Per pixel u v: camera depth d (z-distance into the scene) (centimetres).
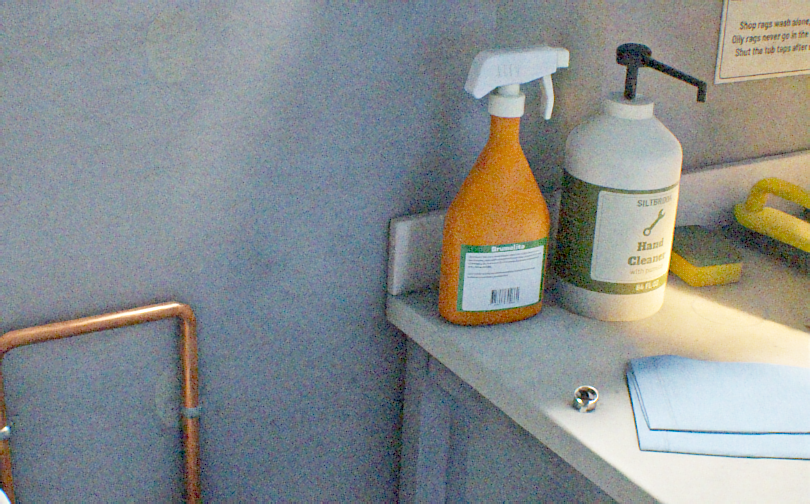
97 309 120.7
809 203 145.9
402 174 132.8
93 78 112.5
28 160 112.0
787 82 157.0
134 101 115.3
